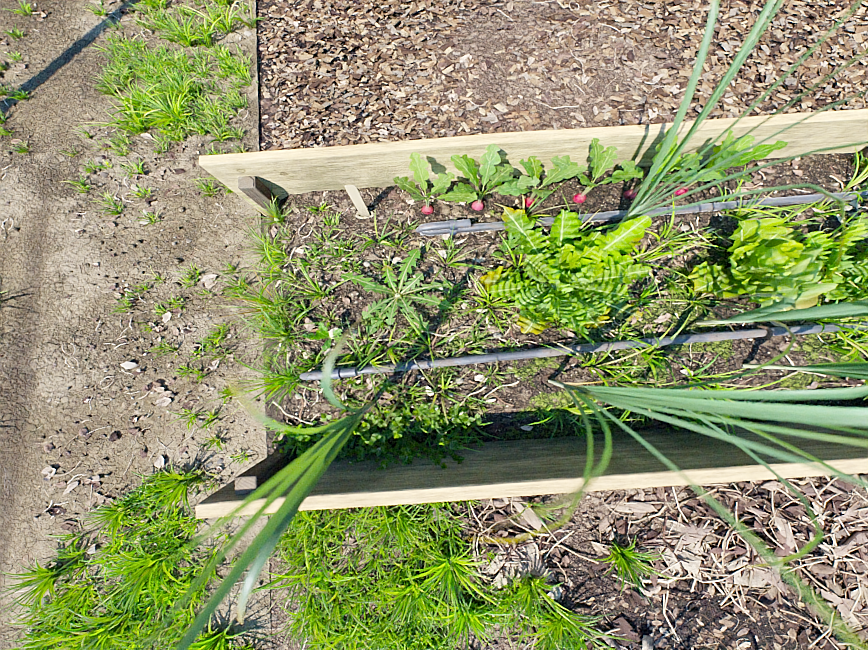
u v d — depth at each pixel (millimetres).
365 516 524
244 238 674
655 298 531
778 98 722
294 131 724
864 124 502
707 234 552
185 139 729
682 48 760
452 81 739
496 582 541
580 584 542
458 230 541
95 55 784
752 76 733
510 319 527
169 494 552
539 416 527
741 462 399
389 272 517
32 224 694
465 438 547
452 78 747
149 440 594
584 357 516
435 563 544
